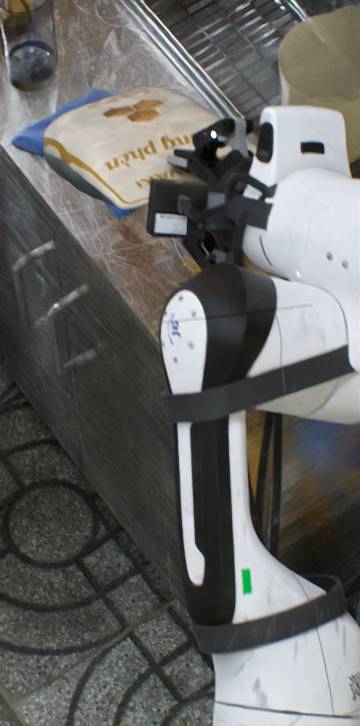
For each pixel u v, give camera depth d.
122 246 2.276
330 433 2.384
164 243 2.277
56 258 2.436
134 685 2.935
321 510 2.578
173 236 1.611
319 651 1.484
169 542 2.730
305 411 1.533
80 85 2.375
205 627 1.490
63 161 1.860
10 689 2.935
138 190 1.759
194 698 2.925
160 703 2.922
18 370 2.967
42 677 2.942
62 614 2.985
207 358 1.470
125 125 1.833
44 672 2.945
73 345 2.596
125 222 2.290
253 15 2.411
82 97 2.351
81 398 2.718
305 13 2.387
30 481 3.081
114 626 2.976
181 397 1.485
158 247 2.275
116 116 1.852
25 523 3.050
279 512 1.595
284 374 1.486
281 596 1.482
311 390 1.510
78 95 2.369
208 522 1.476
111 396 2.569
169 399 1.501
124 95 1.899
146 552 2.887
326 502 2.566
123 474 2.747
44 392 2.896
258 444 2.211
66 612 2.986
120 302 2.264
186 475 1.499
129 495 2.784
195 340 1.476
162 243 2.277
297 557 2.665
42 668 2.948
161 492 2.616
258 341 1.472
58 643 2.965
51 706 2.922
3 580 3.010
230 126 1.685
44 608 2.990
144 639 2.966
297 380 1.490
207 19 2.409
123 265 2.265
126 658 2.953
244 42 2.393
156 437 2.486
